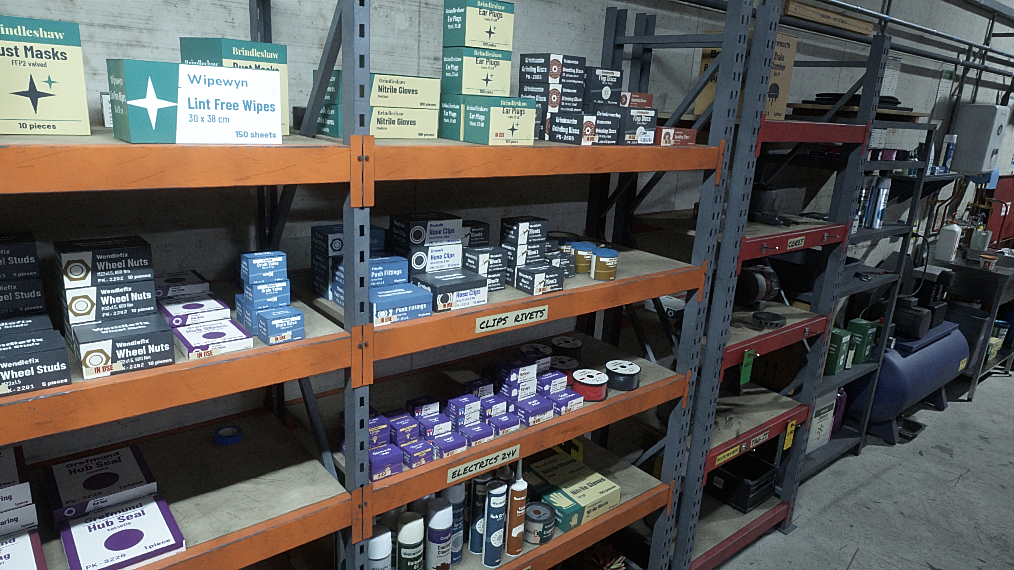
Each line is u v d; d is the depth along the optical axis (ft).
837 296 8.837
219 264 5.144
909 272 13.944
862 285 10.161
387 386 6.210
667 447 7.210
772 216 8.291
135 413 3.445
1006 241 18.149
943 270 13.044
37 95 3.311
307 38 5.143
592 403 6.135
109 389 3.335
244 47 3.922
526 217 5.558
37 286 3.656
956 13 13.161
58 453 4.748
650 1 7.484
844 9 10.312
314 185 5.479
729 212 6.806
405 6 5.598
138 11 4.392
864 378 12.132
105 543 3.796
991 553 9.521
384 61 5.601
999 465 12.012
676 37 6.516
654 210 8.492
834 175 11.499
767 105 7.048
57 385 3.257
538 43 6.609
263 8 4.866
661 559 7.522
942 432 13.151
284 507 4.352
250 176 3.518
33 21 3.230
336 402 5.833
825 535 9.684
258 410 5.599
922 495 10.886
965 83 14.418
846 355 11.032
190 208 4.906
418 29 5.729
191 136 3.383
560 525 6.386
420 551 5.180
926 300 13.298
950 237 14.665
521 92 5.657
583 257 5.969
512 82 6.523
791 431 8.844
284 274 4.091
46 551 3.819
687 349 6.836
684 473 9.480
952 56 13.585
